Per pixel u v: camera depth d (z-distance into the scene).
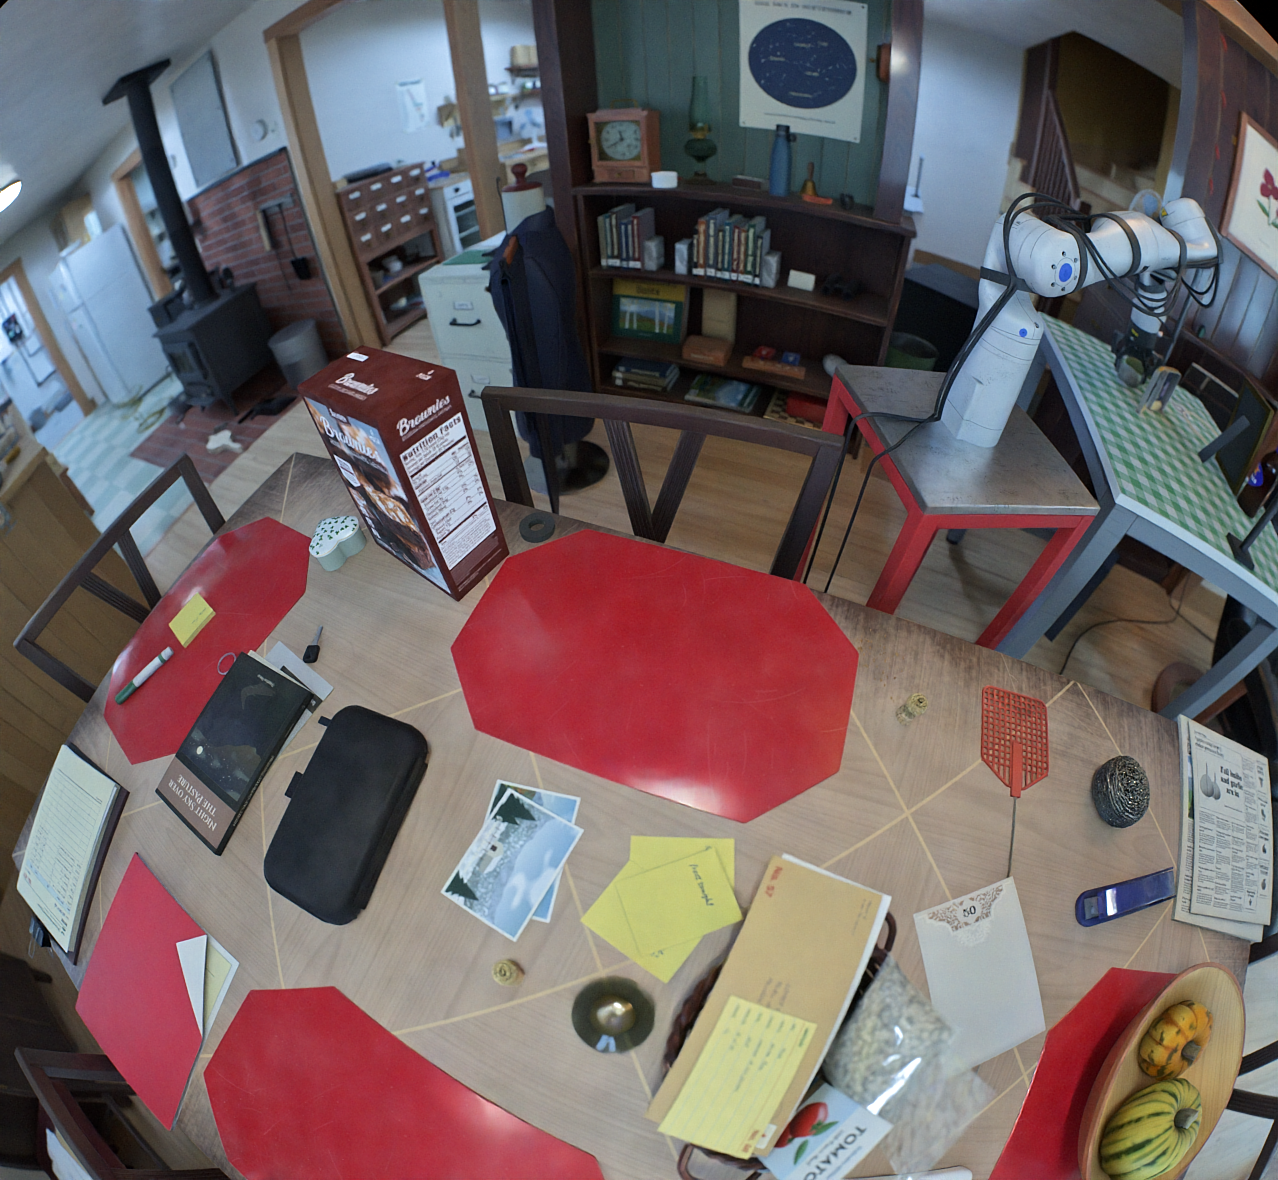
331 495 0.825
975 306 1.876
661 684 0.585
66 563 1.225
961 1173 0.228
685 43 1.084
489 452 2.070
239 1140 0.266
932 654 0.586
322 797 0.484
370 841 0.459
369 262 2.772
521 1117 0.331
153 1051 0.304
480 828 0.502
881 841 0.467
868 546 1.677
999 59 1.732
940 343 2.127
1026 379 1.108
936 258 3.543
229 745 0.541
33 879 0.388
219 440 2.389
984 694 0.544
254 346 2.500
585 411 0.704
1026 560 1.614
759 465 1.934
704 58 1.118
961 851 0.448
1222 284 0.653
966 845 0.451
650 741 0.547
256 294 2.337
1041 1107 0.256
